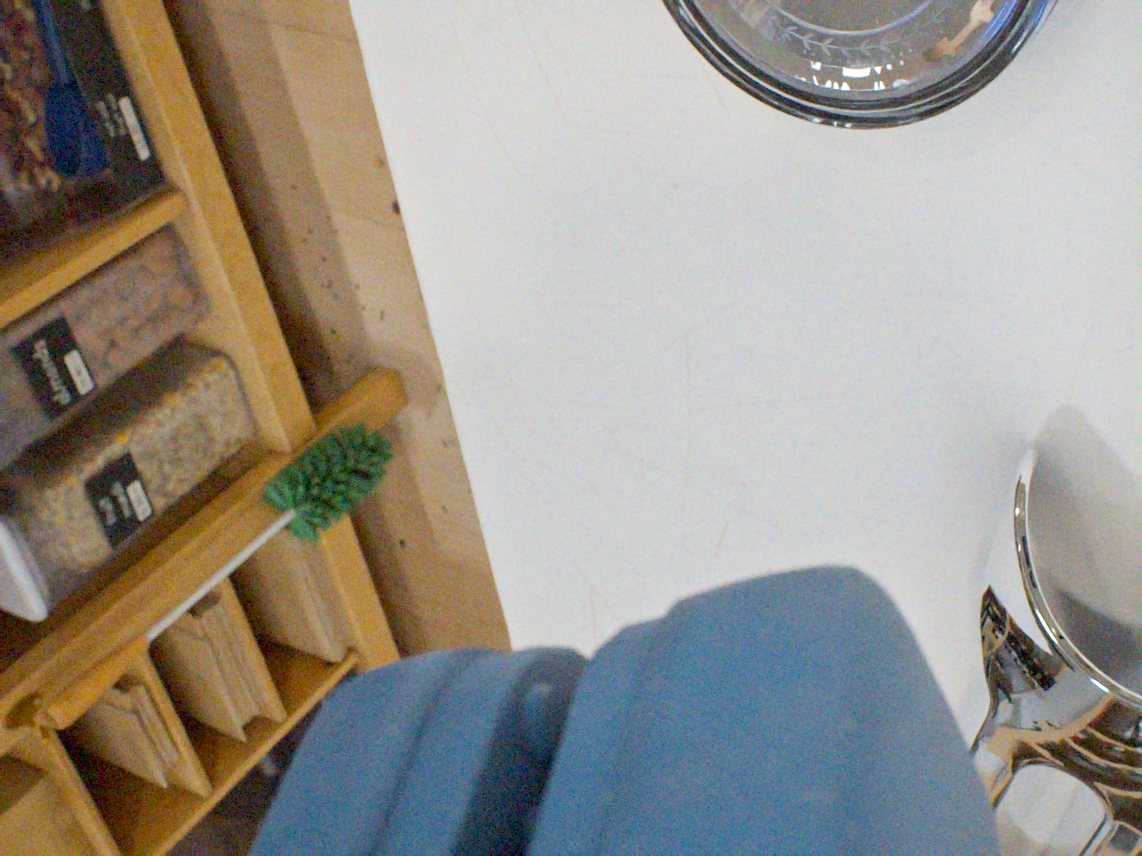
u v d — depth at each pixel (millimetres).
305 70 1438
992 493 185
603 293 203
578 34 181
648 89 180
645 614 237
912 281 174
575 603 245
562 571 242
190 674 1525
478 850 52
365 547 1850
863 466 194
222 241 1392
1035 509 183
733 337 194
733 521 214
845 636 51
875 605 54
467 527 1708
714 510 215
